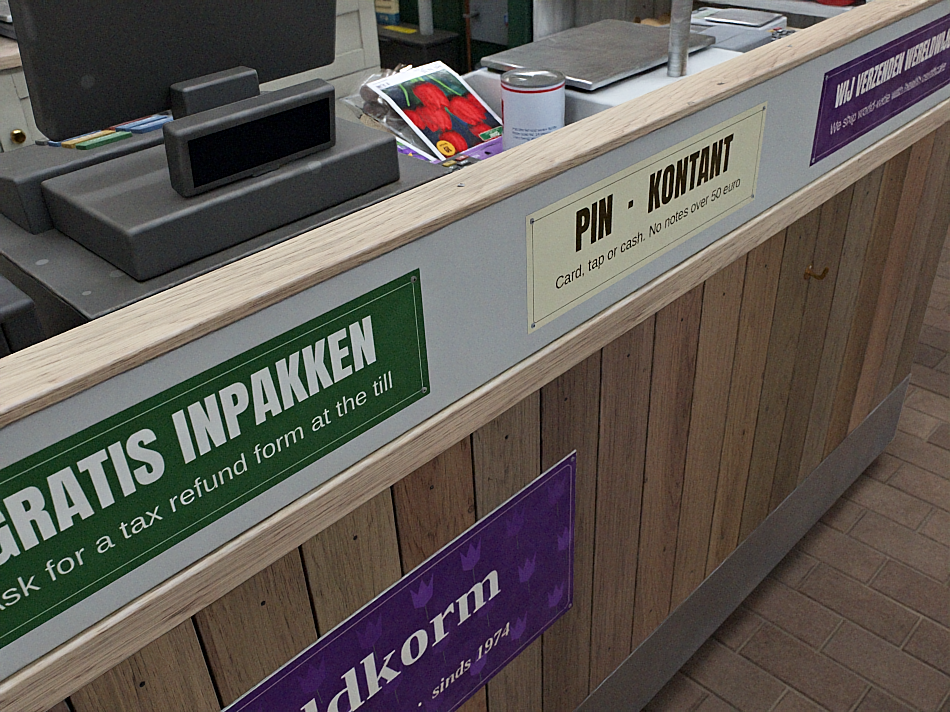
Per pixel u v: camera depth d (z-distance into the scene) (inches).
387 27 182.61
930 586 69.45
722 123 36.89
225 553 25.43
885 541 73.65
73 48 28.79
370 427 28.15
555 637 45.82
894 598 68.68
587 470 41.80
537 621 43.53
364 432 28.06
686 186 36.64
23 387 19.87
